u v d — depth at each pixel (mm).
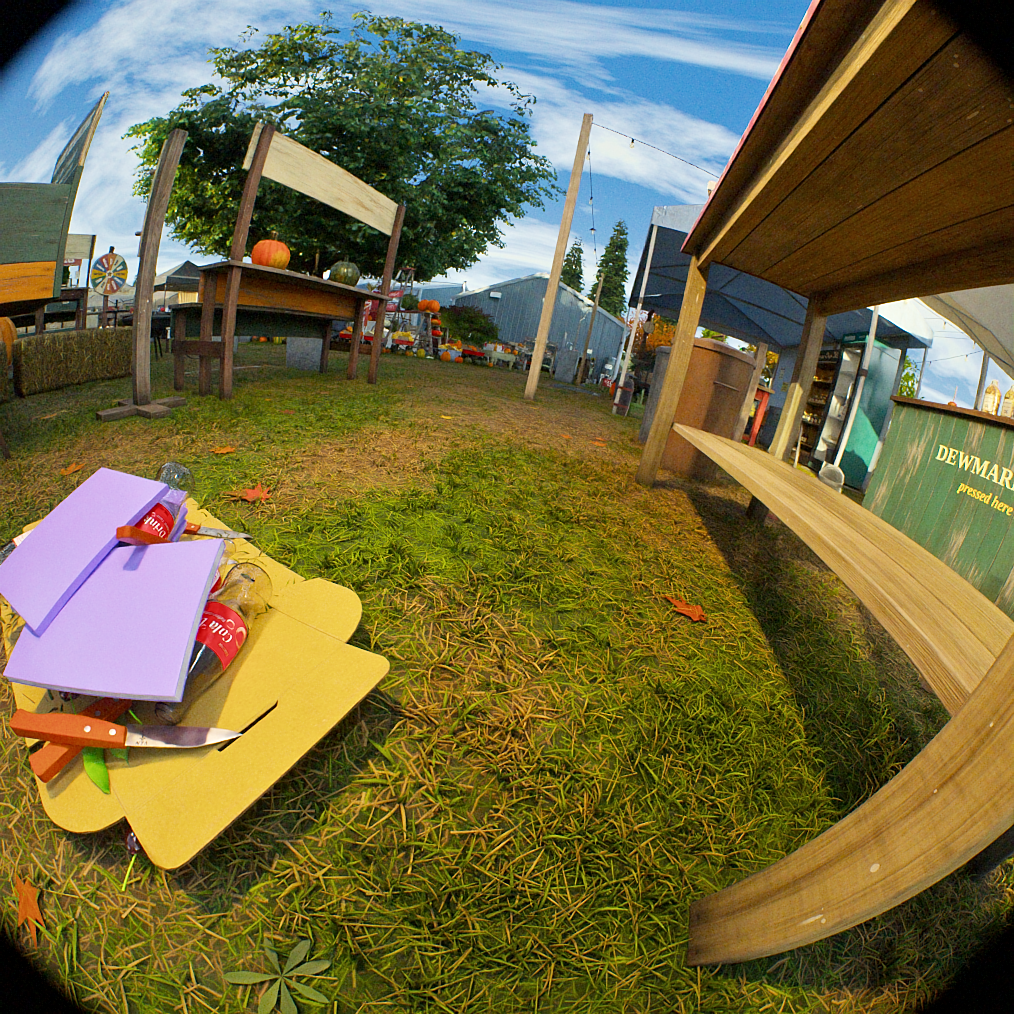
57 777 97
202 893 104
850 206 387
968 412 944
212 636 260
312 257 9691
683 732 332
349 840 186
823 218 481
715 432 1423
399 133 5247
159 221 741
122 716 181
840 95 136
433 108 5072
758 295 5136
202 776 165
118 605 209
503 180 7301
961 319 1272
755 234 710
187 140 3728
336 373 2669
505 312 17464
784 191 468
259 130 846
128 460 633
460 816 228
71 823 74
